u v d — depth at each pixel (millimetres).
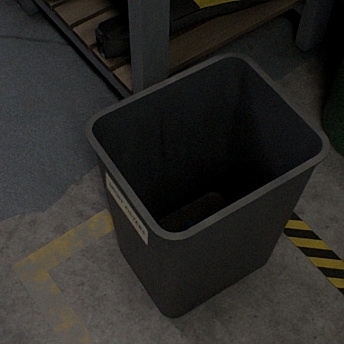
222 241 884
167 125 988
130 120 922
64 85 1410
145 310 1102
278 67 1449
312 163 830
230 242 911
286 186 857
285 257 1165
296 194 915
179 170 1114
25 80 1418
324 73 1441
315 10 1364
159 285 968
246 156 1076
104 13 1347
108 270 1147
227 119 1062
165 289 961
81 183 1259
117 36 1289
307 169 826
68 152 1300
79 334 1076
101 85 1410
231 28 1322
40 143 1313
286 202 917
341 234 1194
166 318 1094
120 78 1236
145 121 946
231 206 790
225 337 1074
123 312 1100
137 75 1142
